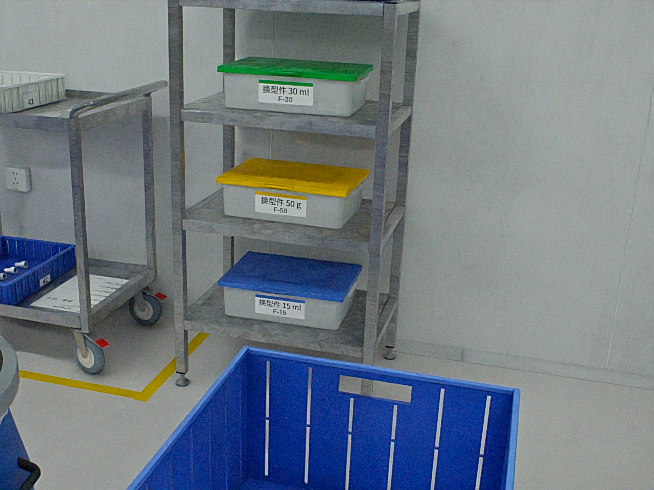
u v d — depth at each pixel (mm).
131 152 2751
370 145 2528
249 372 1174
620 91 2289
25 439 2102
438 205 2533
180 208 2226
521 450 2153
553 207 2442
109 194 2825
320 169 2370
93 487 1923
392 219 2327
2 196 2944
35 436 2117
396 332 2707
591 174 2382
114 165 2784
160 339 2702
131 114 2467
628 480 2038
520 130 2396
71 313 2453
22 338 2662
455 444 1125
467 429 1113
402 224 2481
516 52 2329
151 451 2078
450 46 2372
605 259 2450
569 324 2544
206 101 2271
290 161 2458
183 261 2285
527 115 2377
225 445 1117
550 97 2344
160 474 905
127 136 2736
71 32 2669
